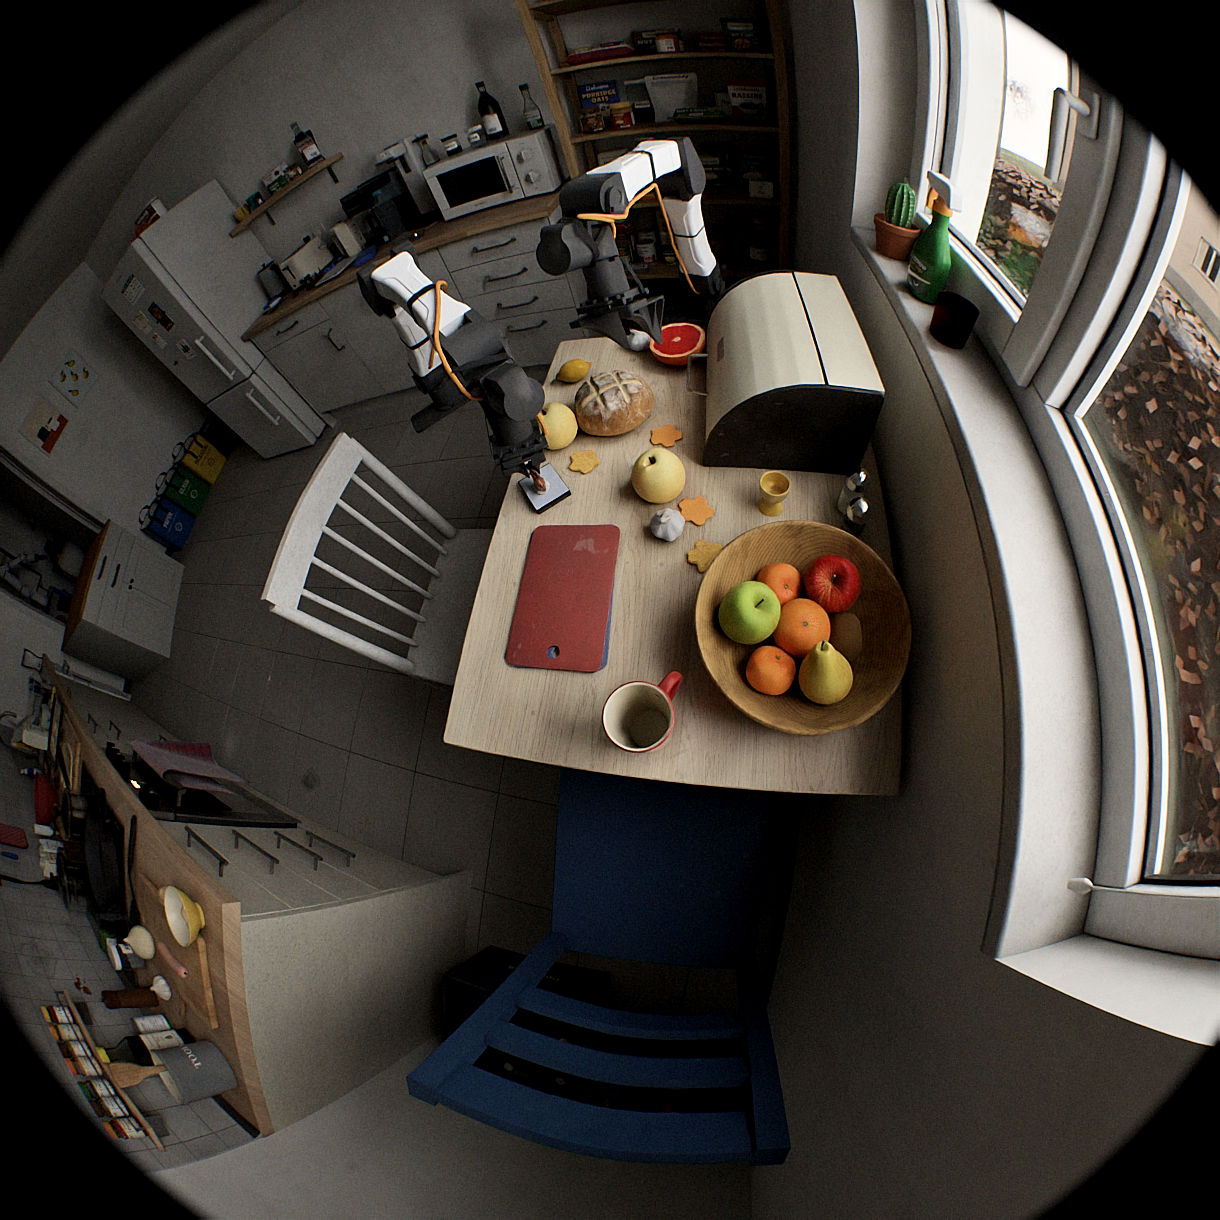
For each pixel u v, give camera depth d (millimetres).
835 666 458
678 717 573
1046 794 247
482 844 1264
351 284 1278
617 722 515
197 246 866
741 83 634
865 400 495
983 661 351
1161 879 120
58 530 1505
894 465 603
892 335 533
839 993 501
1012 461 354
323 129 730
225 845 688
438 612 1036
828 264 813
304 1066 429
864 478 545
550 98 687
